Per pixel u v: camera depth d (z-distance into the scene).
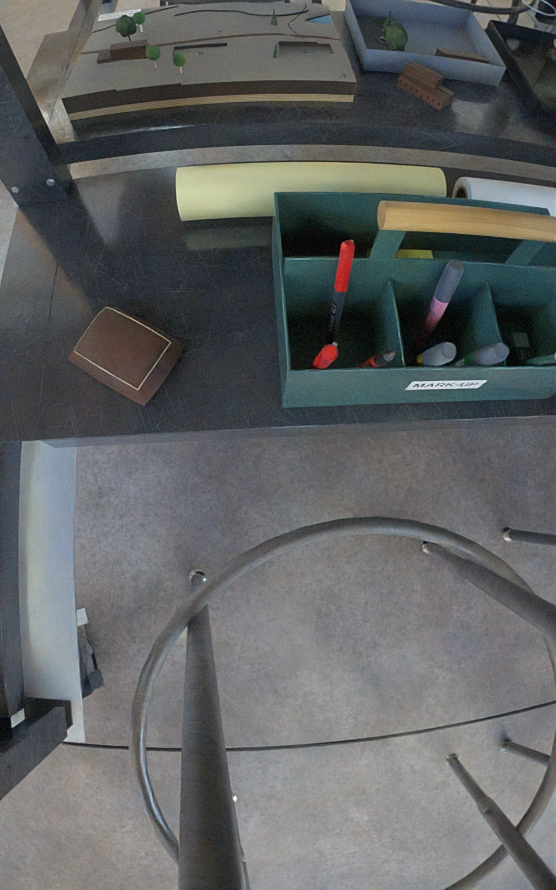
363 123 0.541
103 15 0.585
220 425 0.441
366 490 0.678
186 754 0.180
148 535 0.659
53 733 0.389
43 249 0.488
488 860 0.342
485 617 0.634
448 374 0.369
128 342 0.431
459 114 0.554
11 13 1.007
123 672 0.612
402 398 0.432
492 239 0.460
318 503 0.673
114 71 0.522
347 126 0.545
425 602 0.640
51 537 0.499
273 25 0.568
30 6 1.013
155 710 0.599
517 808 0.557
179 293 0.473
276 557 0.655
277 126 0.544
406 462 0.688
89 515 0.664
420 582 0.647
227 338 0.461
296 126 0.545
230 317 0.467
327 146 0.836
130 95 0.518
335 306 0.391
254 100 0.547
